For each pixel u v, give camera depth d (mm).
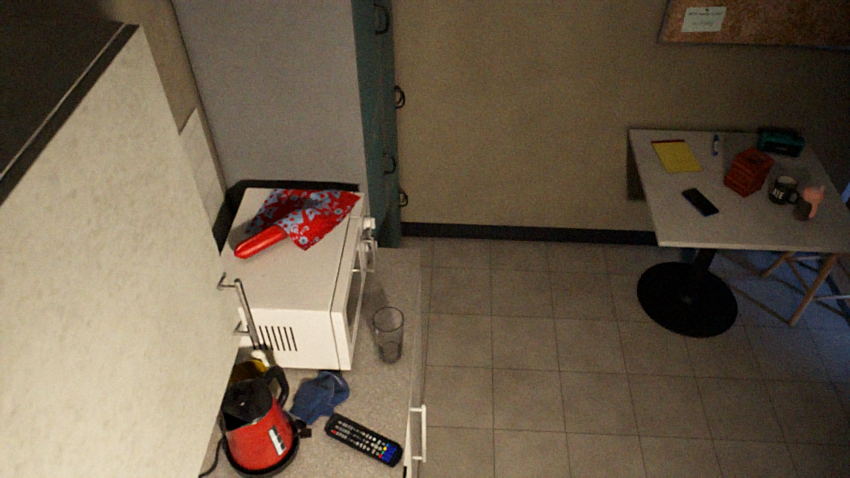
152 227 836
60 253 642
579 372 2860
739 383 2826
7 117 645
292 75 1731
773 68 2658
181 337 940
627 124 2888
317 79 1736
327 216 1822
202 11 1611
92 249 699
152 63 819
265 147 1910
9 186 574
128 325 783
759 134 2870
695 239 2402
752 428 2675
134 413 807
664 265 3304
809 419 2706
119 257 756
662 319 3059
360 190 2015
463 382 2820
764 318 3080
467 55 2680
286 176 1988
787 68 2655
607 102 2811
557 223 3345
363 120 1862
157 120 838
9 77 697
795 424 2689
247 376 1747
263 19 1619
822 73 2664
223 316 1111
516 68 2713
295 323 1631
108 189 726
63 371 654
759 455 2591
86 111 677
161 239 863
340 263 1712
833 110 2787
